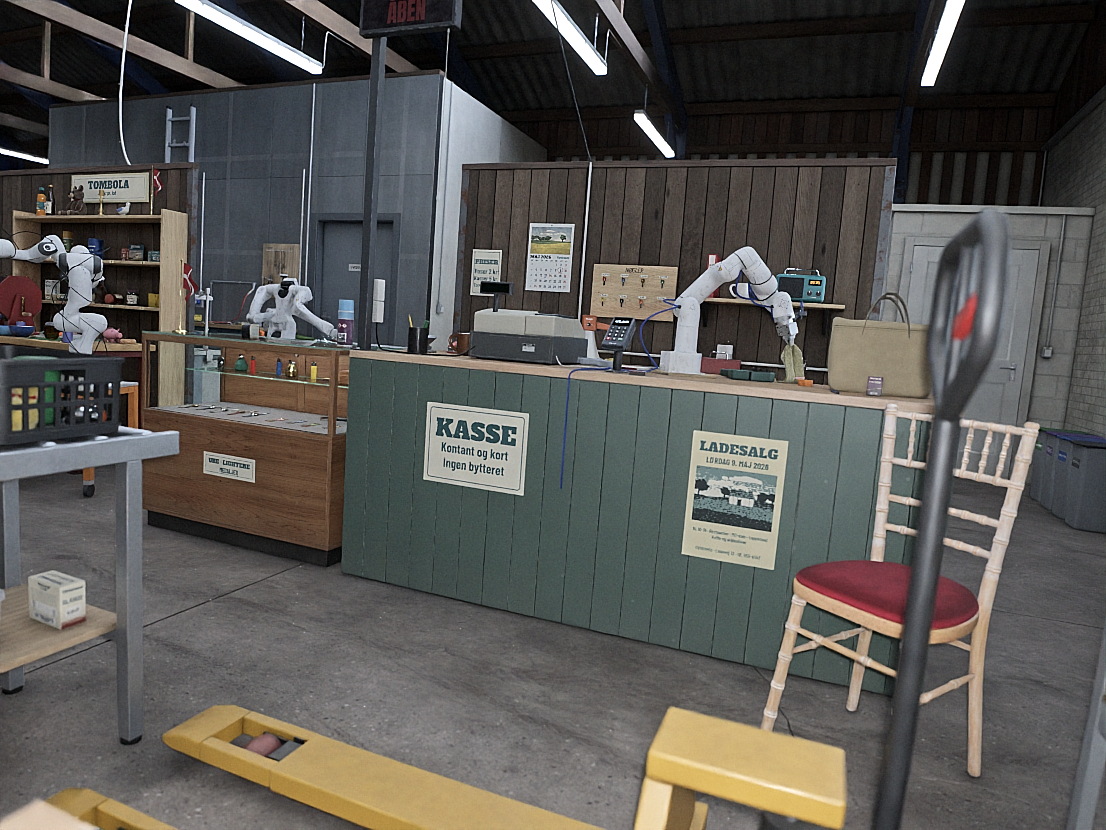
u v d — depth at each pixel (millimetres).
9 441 1385
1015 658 2537
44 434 1446
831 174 3867
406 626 2465
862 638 2025
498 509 2639
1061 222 6080
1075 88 6890
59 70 10985
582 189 4387
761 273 2651
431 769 1676
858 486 2180
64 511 3459
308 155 7641
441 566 2748
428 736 1812
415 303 7295
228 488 3124
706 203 4124
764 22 7531
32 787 1484
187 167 4696
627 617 2487
